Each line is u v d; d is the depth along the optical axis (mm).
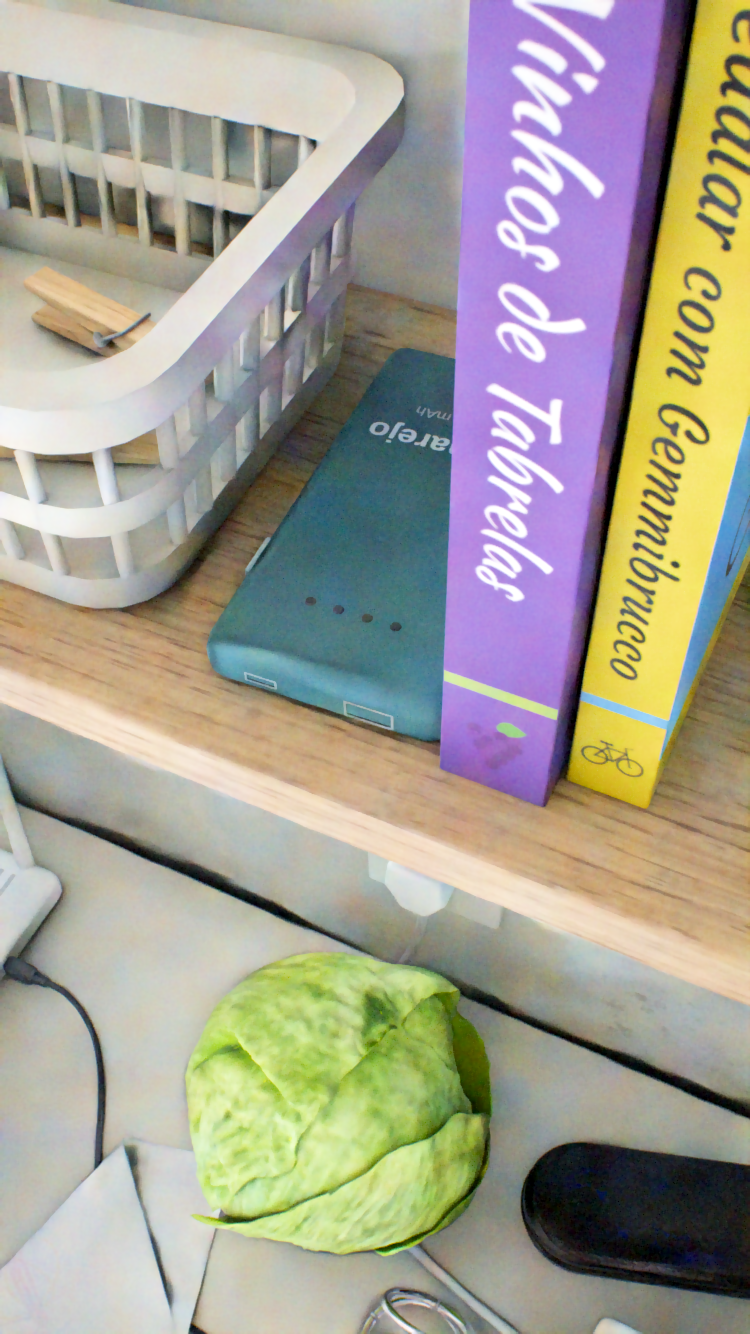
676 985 708
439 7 377
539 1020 814
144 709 341
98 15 400
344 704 328
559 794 320
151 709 341
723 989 300
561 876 305
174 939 842
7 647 356
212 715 339
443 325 443
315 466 400
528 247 207
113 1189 729
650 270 219
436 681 324
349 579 347
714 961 294
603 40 178
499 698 294
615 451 245
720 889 302
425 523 359
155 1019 807
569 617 264
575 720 316
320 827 333
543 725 294
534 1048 787
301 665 329
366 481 371
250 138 439
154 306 449
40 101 469
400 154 418
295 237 325
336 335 408
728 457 231
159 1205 734
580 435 229
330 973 681
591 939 311
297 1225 635
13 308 450
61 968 831
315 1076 630
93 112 421
